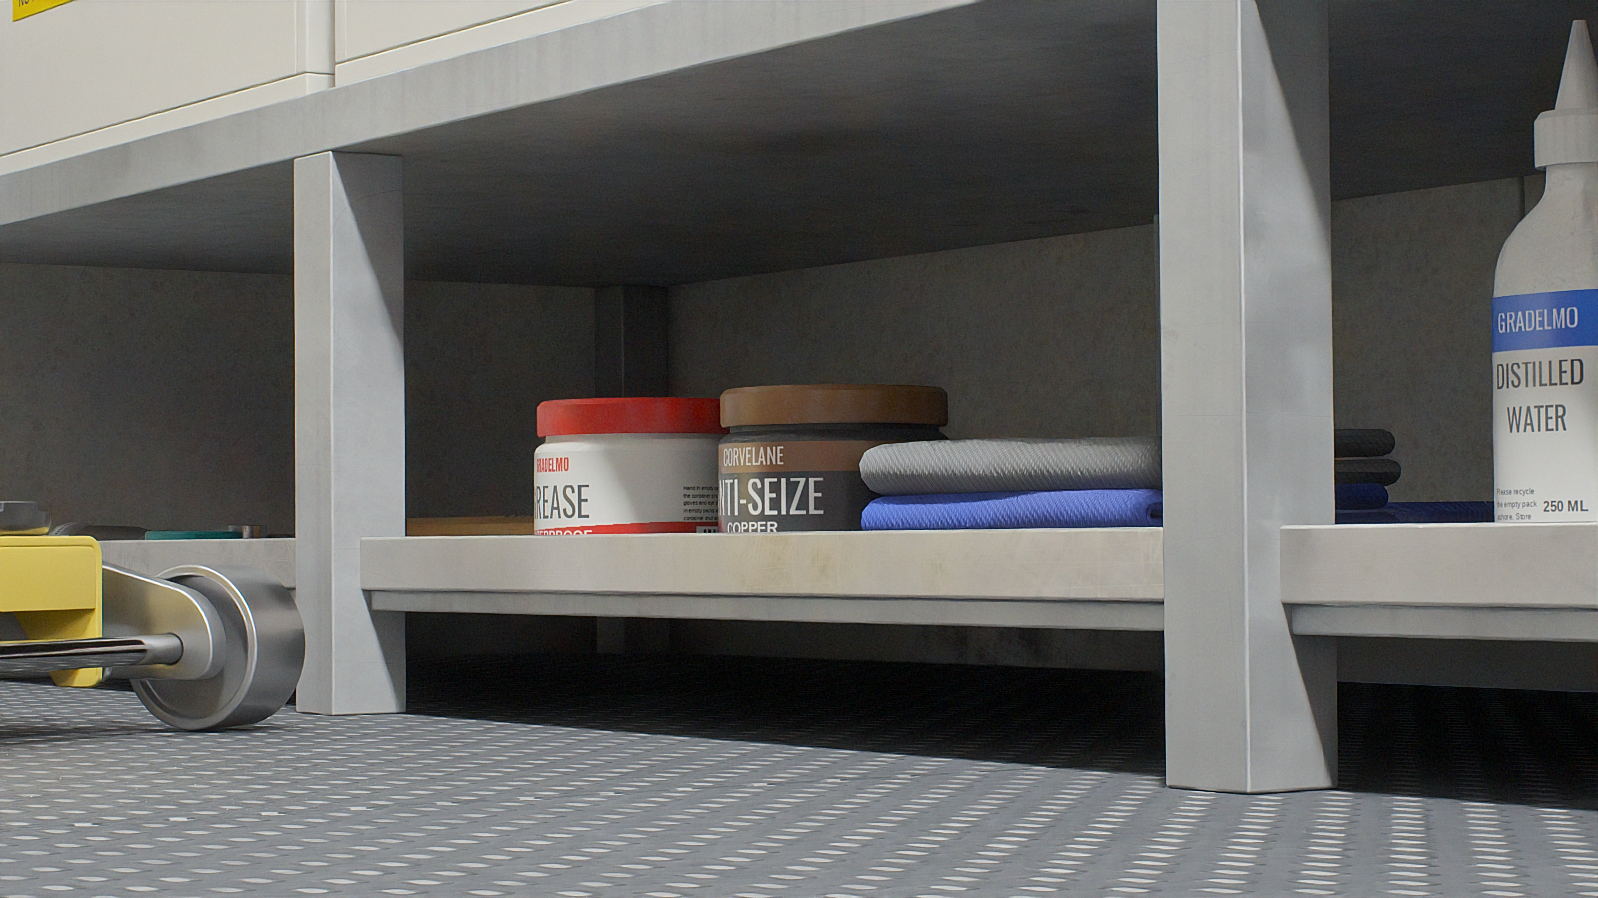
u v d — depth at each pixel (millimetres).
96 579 1456
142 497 2320
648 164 1687
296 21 1659
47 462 2281
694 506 1522
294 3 1660
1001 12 1211
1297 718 1080
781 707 1662
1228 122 1077
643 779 1160
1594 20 1241
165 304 2334
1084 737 1388
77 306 2297
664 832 950
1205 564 1084
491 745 1364
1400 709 1591
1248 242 1073
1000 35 1266
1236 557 1072
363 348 1622
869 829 954
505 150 1622
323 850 903
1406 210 1867
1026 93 1431
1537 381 1044
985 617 1214
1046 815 997
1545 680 1772
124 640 1429
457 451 2465
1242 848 885
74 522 2115
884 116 1505
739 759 1263
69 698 1825
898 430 1417
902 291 2262
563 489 1529
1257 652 1071
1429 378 1851
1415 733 1396
